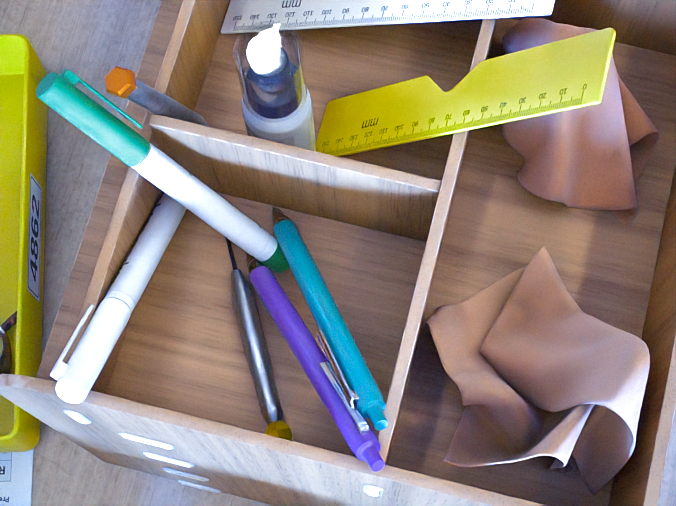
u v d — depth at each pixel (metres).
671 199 0.555
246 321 0.537
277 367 0.541
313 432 0.533
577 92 0.447
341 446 0.531
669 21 0.553
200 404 0.536
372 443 0.453
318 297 0.505
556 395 0.492
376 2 0.541
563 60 0.459
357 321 0.546
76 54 0.792
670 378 0.465
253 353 0.533
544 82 0.463
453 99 0.502
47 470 0.718
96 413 0.489
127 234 0.510
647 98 0.575
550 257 0.524
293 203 0.551
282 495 0.633
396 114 0.528
